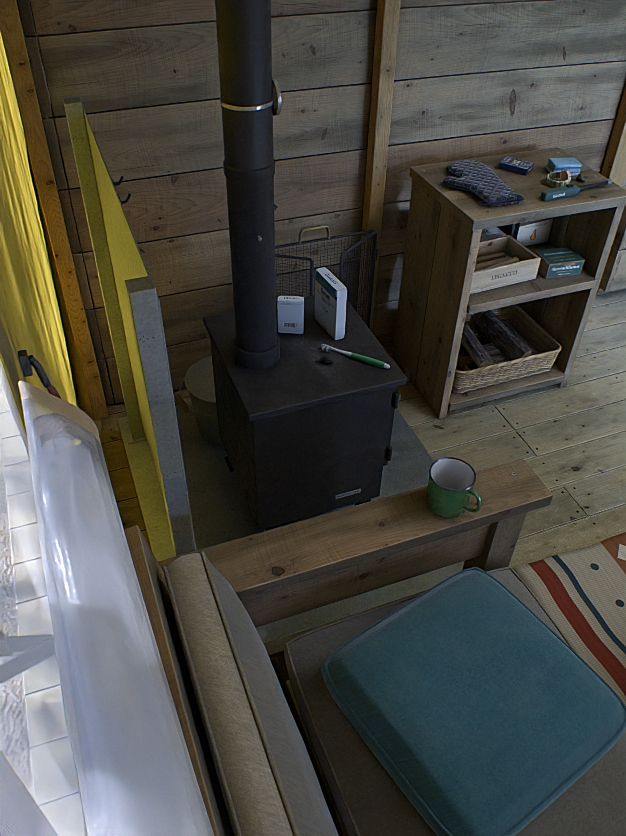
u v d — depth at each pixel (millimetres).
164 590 1072
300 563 1244
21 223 1657
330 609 1895
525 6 2088
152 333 1082
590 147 2517
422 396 2560
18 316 943
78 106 1646
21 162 2430
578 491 2234
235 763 819
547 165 2229
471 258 2057
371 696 1180
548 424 2467
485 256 2335
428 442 2390
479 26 2079
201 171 2066
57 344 2024
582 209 2073
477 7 2039
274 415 1638
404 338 2591
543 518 2149
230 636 939
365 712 1179
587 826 1119
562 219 2383
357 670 1216
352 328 1871
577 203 2055
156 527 2092
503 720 1135
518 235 2408
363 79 2059
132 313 1048
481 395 2469
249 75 1287
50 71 1752
